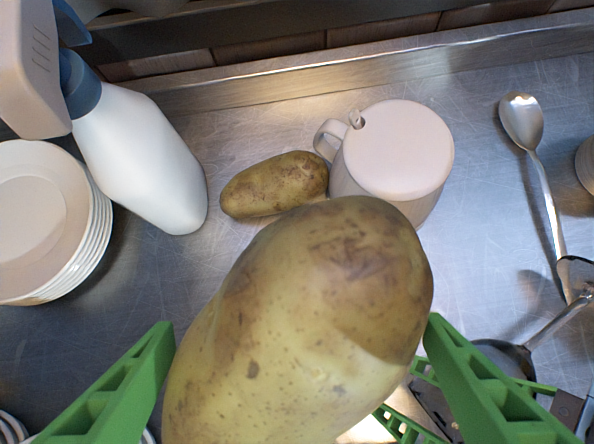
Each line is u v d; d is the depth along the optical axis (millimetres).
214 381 92
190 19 334
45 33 191
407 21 372
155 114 294
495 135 409
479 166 402
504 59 416
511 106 413
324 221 91
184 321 380
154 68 386
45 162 379
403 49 382
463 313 368
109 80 396
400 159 287
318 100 430
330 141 417
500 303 369
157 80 389
